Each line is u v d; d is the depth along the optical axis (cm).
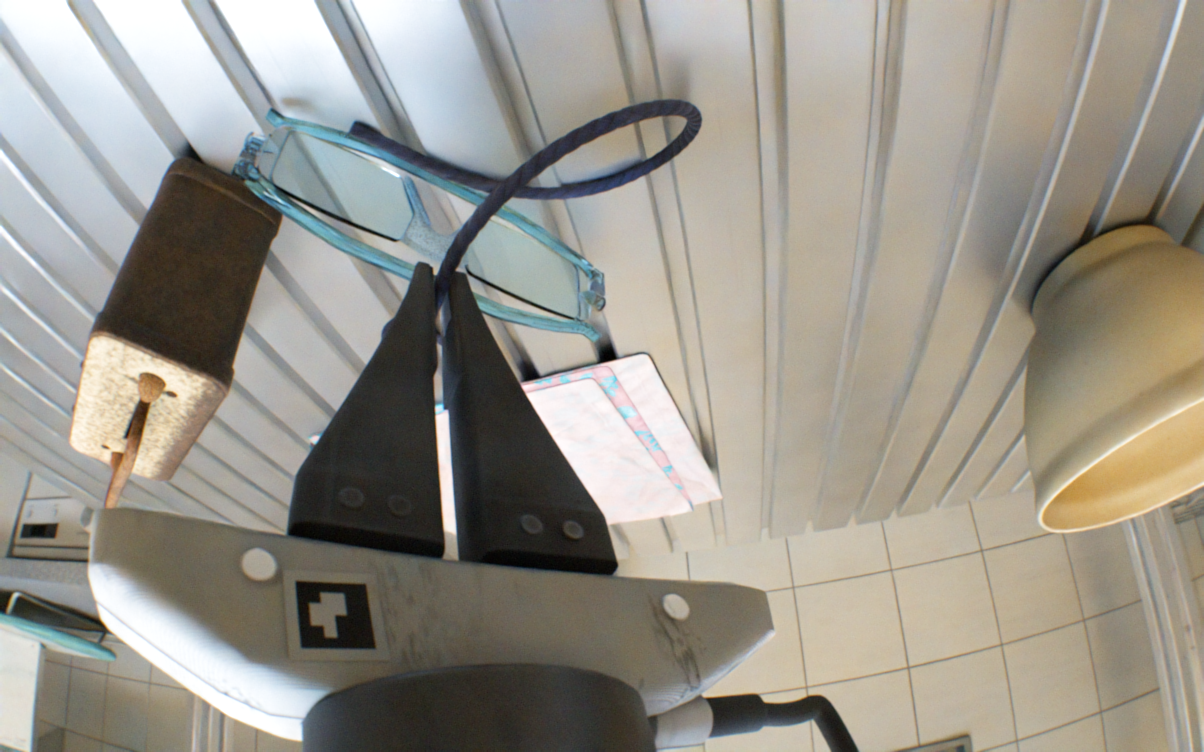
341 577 9.1
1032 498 119.7
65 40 14.5
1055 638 103.8
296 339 29.4
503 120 20.4
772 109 21.8
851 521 126.6
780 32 18.0
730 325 30.5
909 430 41.2
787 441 41.2
